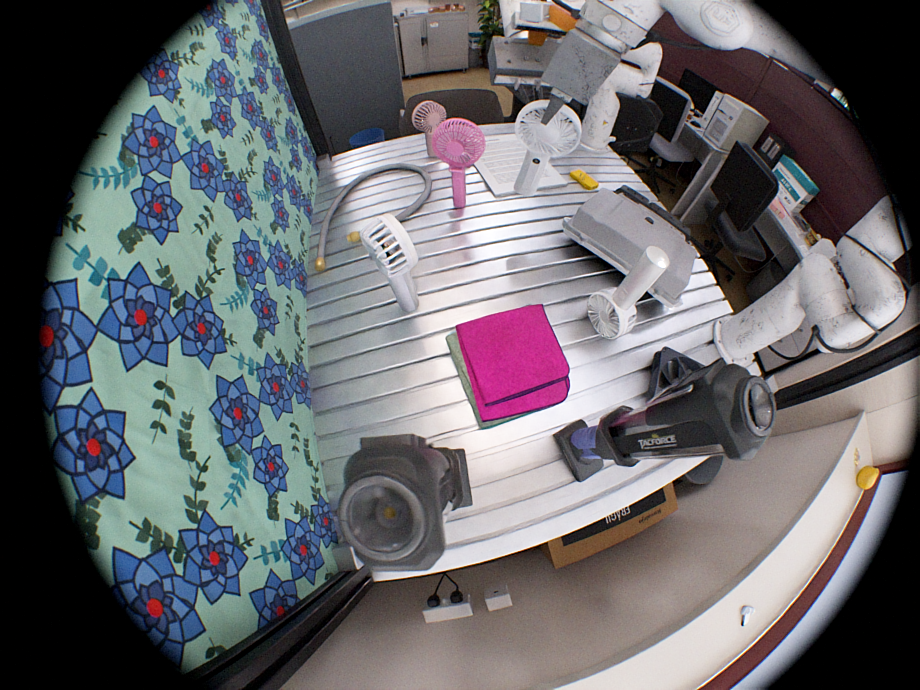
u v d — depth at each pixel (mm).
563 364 459
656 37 146
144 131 89
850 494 319
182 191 172
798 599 230
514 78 314
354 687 287
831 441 498
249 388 283
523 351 464
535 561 914
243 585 148
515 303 522
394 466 104
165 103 100
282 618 159
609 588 559
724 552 447
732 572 358
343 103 1539
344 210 613
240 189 294
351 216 604
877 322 135
